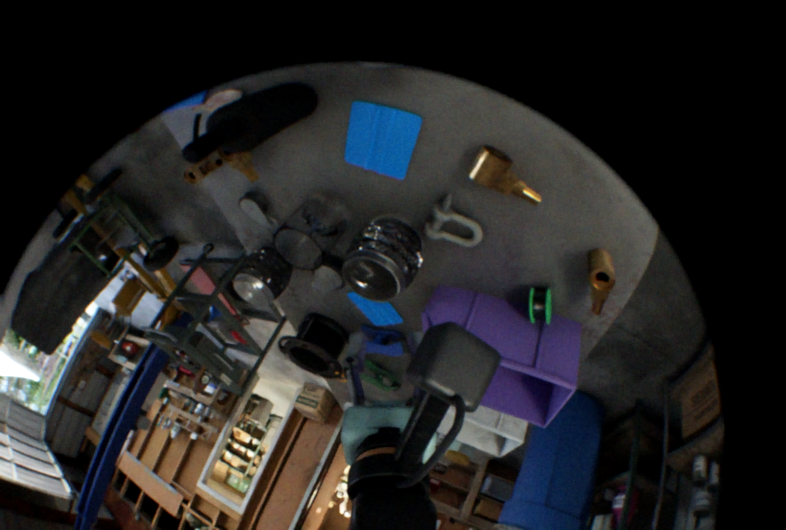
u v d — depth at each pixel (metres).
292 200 0.372
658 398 1.157
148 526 4.708
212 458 4.601
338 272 0.476
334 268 0.469
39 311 1.351
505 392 0.486
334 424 4.320
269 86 0.155
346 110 0.197
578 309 0.326
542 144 0.142
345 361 0.218
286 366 3.866
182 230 1.741
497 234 0.296
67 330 1.685
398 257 0.325
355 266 0.384
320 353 0.662
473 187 0.249
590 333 0.349
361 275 0.396
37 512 3.053
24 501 2.786
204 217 1.546
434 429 0.120
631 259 0.197
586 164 0.125
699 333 0.544
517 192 0.211
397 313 0.550
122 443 2.834
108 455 2.690
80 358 4.964
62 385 4.845
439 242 0.354
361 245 0.328
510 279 0.353
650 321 0.828
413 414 0.120
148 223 1.715
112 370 6.078
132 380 2.891
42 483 3.047
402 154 0.240
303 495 4.117
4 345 4.556
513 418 0.569
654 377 1.068
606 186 0.132
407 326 0.584
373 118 0.198
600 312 0.275
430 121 0.183
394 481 0.146
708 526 0.384
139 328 5.360
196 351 1.663
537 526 1.433
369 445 0.161
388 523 0.129
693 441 0.667
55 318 1.540
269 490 4.298
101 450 2.762
